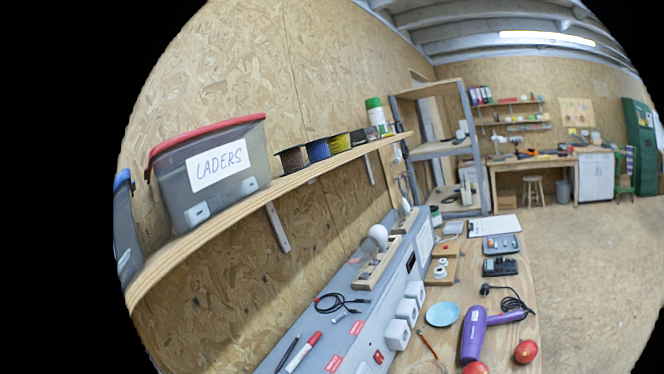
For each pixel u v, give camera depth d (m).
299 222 0.620
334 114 0.798
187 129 0.289
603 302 1.162
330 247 0.738
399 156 1.182
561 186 2.790
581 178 2.507
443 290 0.878
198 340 0.268
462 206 1.499
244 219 0.448
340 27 0.820
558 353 1.039
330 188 0.763
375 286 0.620
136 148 0.155
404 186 1.363
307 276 0.624
